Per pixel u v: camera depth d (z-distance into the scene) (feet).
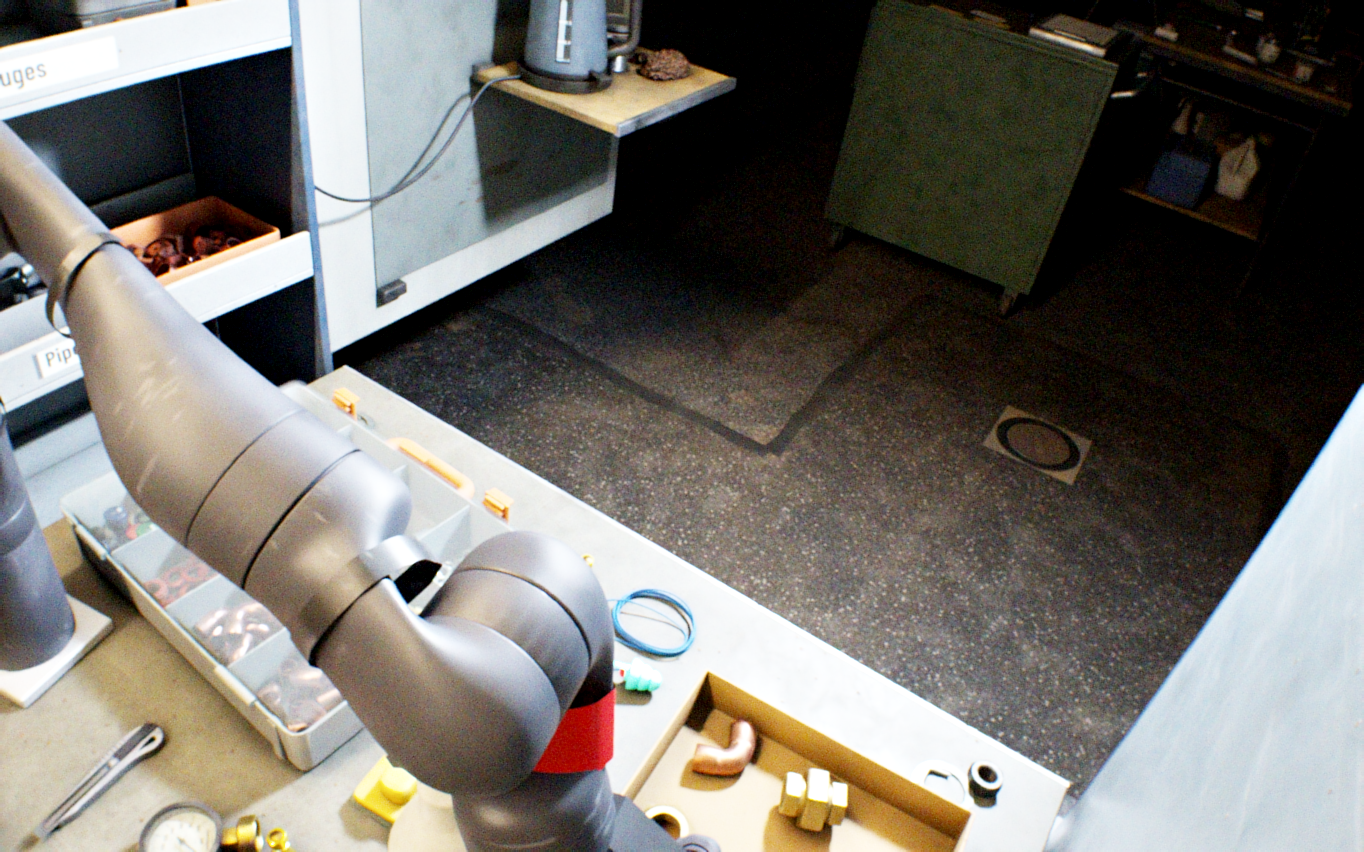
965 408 9.256
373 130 5.406
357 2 4.951
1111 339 10.756
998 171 10.017
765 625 3.325
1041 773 2.971
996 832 2.783
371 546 1.124
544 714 1.119
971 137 10.020
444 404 8.268
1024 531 7.892
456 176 6.162
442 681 1.059
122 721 2.698
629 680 2.979
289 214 3.849
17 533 2.511
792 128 14.979
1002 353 10.194
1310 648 1.538
